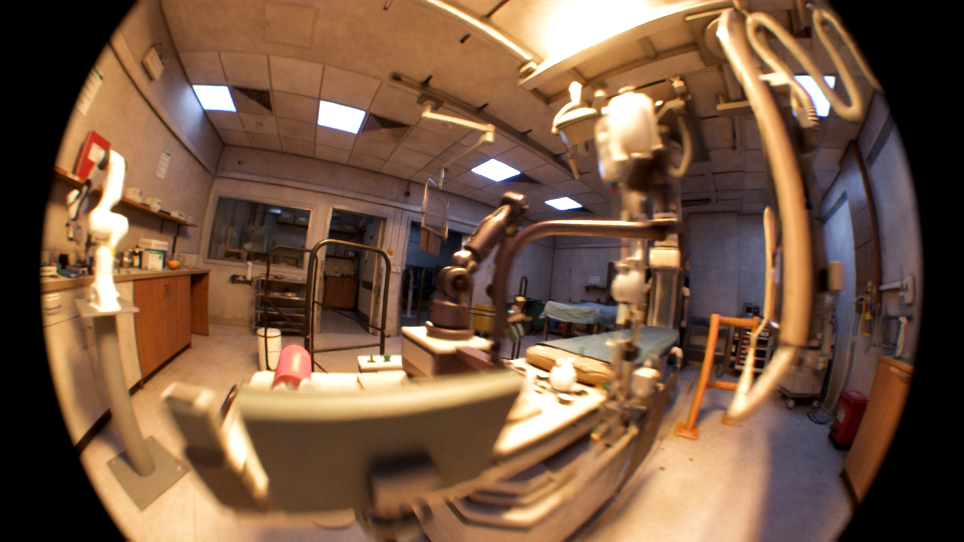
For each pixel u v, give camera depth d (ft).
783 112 0.682
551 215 18.908
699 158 6.039
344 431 0.518
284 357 1.643
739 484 2.100
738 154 5.098
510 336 2.708
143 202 2.568
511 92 6.348
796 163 0.708
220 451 0.333
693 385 8.328
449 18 3.466
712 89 3.602
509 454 1.524
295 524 0.565
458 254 2.118
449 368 1.771
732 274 9.895
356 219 21.636
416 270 28.422
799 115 0.544
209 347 5.660
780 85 0.748
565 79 4.948
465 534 1.544
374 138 9.529
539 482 1.754
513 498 1.653
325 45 3.979
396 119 8.137
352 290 20.352
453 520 1.681
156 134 2.216
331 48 4.150
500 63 5.167
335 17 3.137
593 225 1.278
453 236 31.422
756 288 8.859
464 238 17.844
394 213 14.188
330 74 5.200
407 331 2.110
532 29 3.861
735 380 7.946
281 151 9.732
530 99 6.556
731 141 5.079
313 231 11.448
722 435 4.101
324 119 7.607
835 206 2.817
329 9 2.835
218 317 8.191
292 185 10.363
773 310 2.066
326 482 0.524
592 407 2.194
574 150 9.168
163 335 3.112
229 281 8.639
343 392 0.574
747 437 3.503
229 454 0.380
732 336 9.492
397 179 14.125
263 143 8.539
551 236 22.776
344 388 0.586
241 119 6.114
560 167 10.168
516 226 2.528
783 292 1.297
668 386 3.244
